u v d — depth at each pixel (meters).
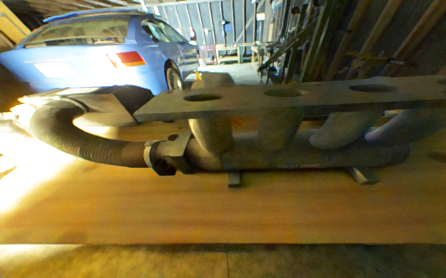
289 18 3.179
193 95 0.184
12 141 0.380
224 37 6.011
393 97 0.138
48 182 0.332
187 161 0.277
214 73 4.746
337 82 0.186
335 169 0.312
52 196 0.299
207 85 3.594
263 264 0.737
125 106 0.469
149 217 0.251
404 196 0.254
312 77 2.003
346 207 0.244
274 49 2.694
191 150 0.276
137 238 0.225
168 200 0.276
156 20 2.326
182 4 5.199
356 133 0.193
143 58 1.619
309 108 0.137
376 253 0.745
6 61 1.439
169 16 5.477
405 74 1.171
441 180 0.275
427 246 0.756
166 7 5.278
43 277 0.748
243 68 5.153
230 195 0.276
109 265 0.773
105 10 1.827
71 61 1.419
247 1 5.151
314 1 1.219
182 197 0.279
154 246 0.832
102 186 0.313
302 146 0.254
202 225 0.235
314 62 1.849
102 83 1.576
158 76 1.856
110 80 1.567
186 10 5.342
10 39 2.708
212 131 0.189
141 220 0.248
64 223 0.252
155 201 0.276
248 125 0.486
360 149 0.248
